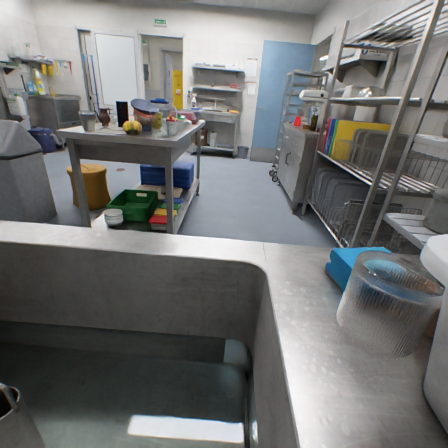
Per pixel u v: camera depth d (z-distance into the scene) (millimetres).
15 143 1893
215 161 5047
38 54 4901
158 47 6322
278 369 279
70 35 4829
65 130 1483
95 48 4803
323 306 342
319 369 260
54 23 4752
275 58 4493
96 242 438
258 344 418
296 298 352
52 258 433
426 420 224
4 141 1839
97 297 469
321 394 237
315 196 2461
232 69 4794
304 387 242
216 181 3842
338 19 3483
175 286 452
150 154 1593
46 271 446
